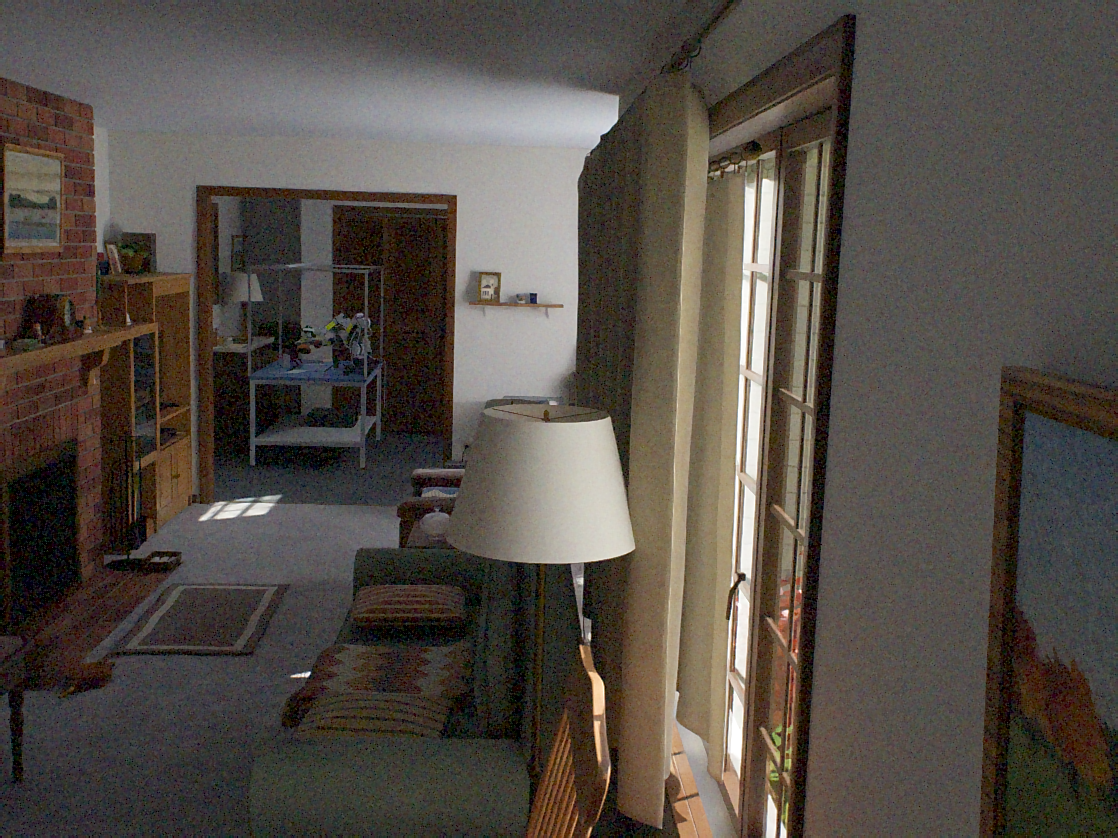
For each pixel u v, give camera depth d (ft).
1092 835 2.628
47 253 18.341
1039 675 2.880
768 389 7.495
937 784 3.688
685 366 8.191
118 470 21.755
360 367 31.259
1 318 16.835
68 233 19.171
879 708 4.269
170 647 17.145
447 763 9.261
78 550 19.767
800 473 6.770
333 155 25.383
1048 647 2.829
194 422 26.082
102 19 11.737
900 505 4.095
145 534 21.627
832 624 4.906
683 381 8.200
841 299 4.903
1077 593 2.681
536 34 11.645
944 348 3.720
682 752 9.393
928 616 3.798
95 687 15.615
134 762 13.526
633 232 8.590
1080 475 2.661
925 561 3.837
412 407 36.674
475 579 14.951
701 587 9.116
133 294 22.929
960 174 3.631
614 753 13.863
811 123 6.597
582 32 11.448
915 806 3.878
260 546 22.893
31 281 17.761
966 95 3.604
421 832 9.196
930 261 3.868
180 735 14.273
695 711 9.263
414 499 18.100
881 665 4.257
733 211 8.011
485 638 10.182
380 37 12.148
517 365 26.171
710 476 8.936
